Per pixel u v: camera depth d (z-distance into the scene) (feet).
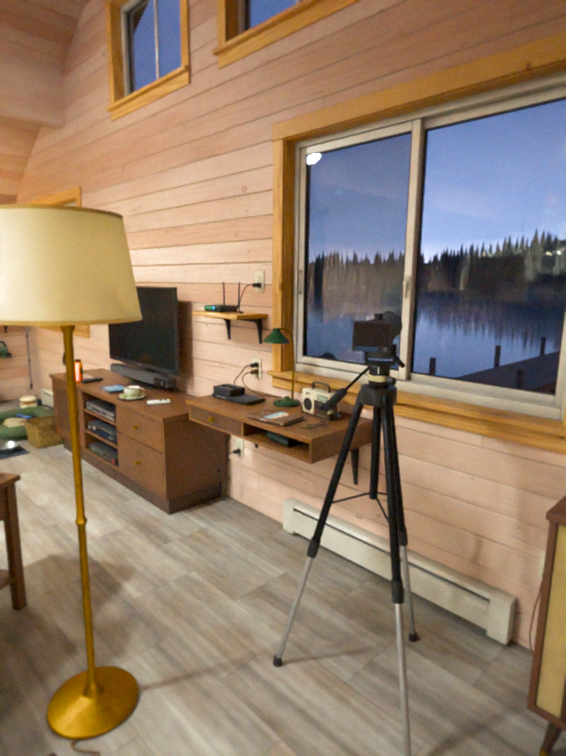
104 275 4.070
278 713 5.137
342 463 5.095
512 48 5.328
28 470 11.582
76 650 5.976
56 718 4.970
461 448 6.389
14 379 18.239
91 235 3.986
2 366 17.896
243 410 7.760
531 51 5.200
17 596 6.623
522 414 5.968
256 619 6.563
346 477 7.874
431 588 6.726
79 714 4.986
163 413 9.139
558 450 5.504
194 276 10.200
